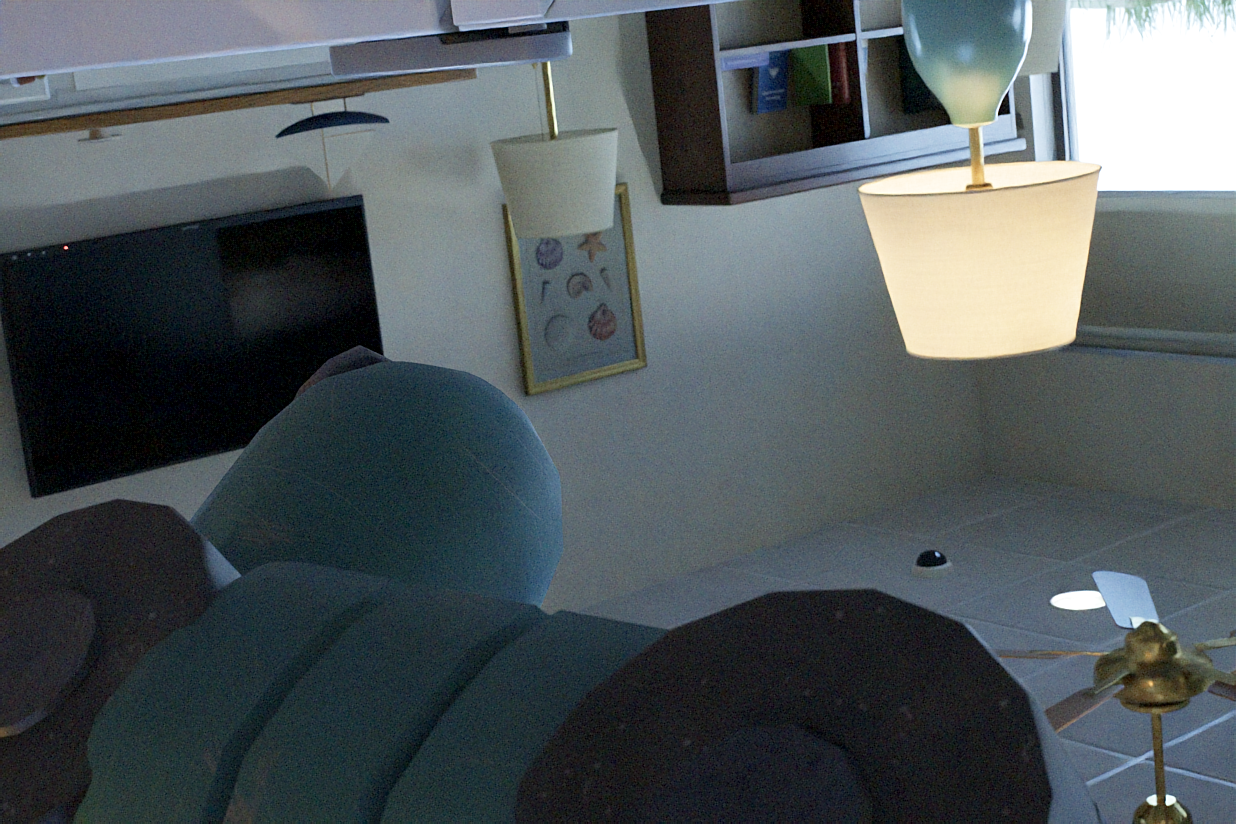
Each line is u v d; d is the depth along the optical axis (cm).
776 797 9.4
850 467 749.9
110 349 559.3
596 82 663.7
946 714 9.3
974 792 9.0
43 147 551.7
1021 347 280.4
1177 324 722.8
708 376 703.9
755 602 10.2
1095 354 743.4
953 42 276.2
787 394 727.4
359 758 10.8
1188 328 719.5
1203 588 626.3
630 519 688.2
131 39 70.8
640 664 10.3
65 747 12.1
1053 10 534.8
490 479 18.9
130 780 11.6
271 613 12.1
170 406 571.7
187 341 573.2
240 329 583.0
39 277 545.1
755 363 716.8
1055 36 538.6
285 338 592.1
